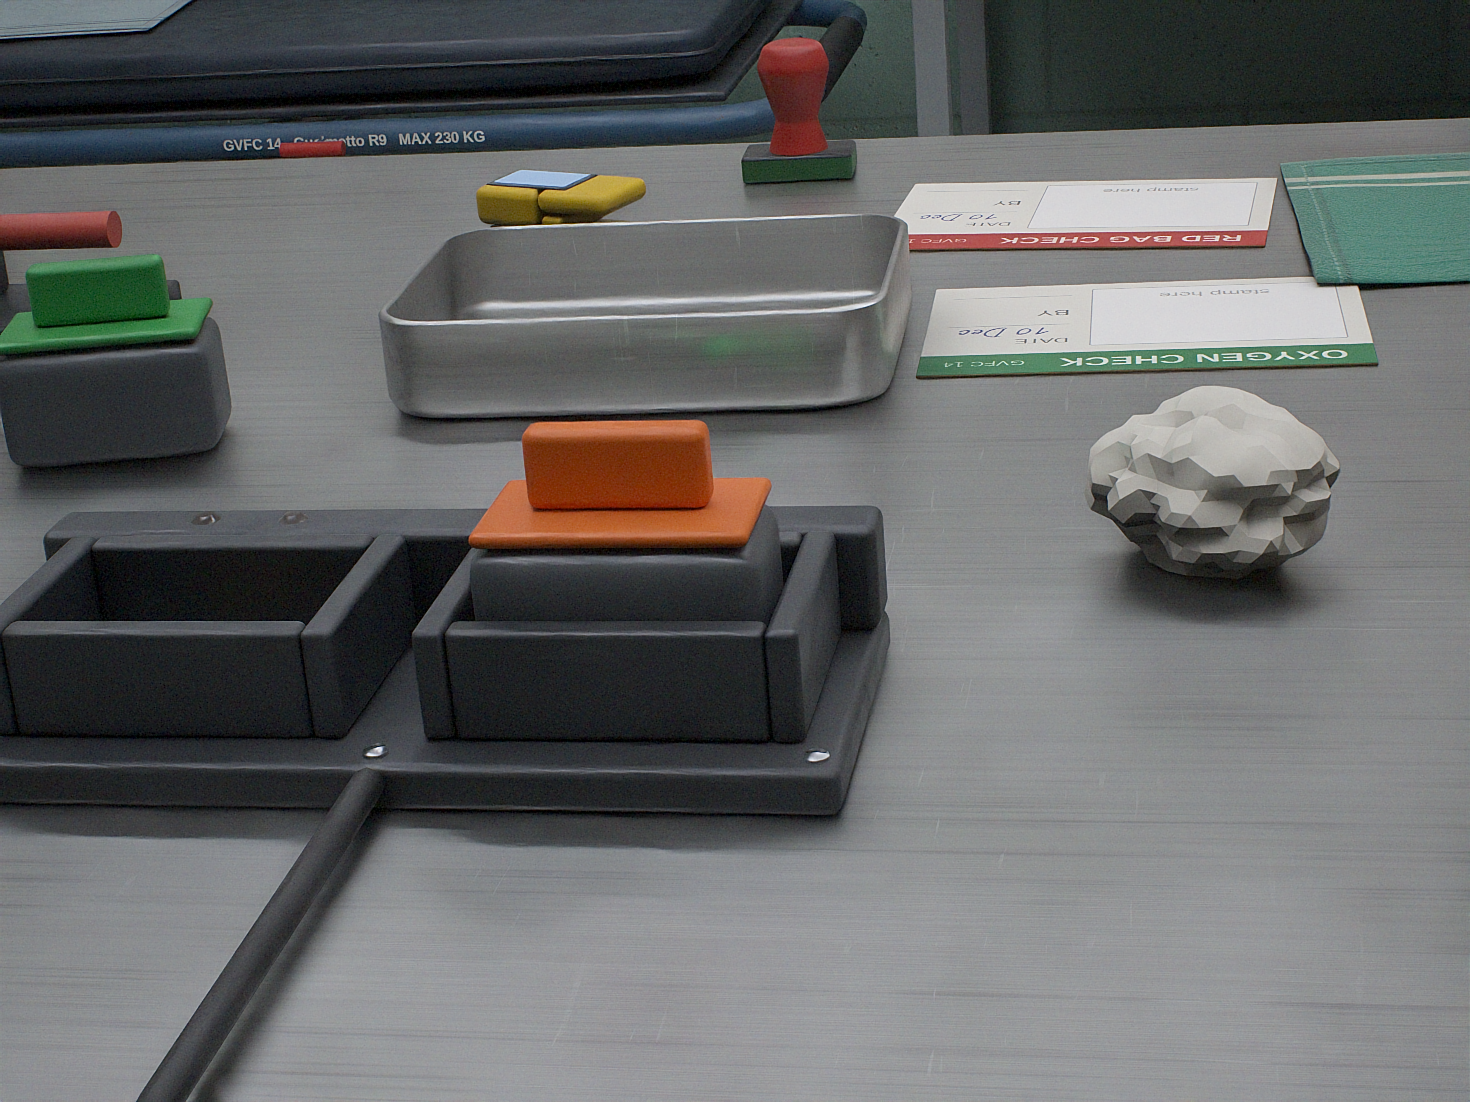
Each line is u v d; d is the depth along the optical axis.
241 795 0.623
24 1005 0.549
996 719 0.640
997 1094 0.492
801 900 0.565
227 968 0.534
